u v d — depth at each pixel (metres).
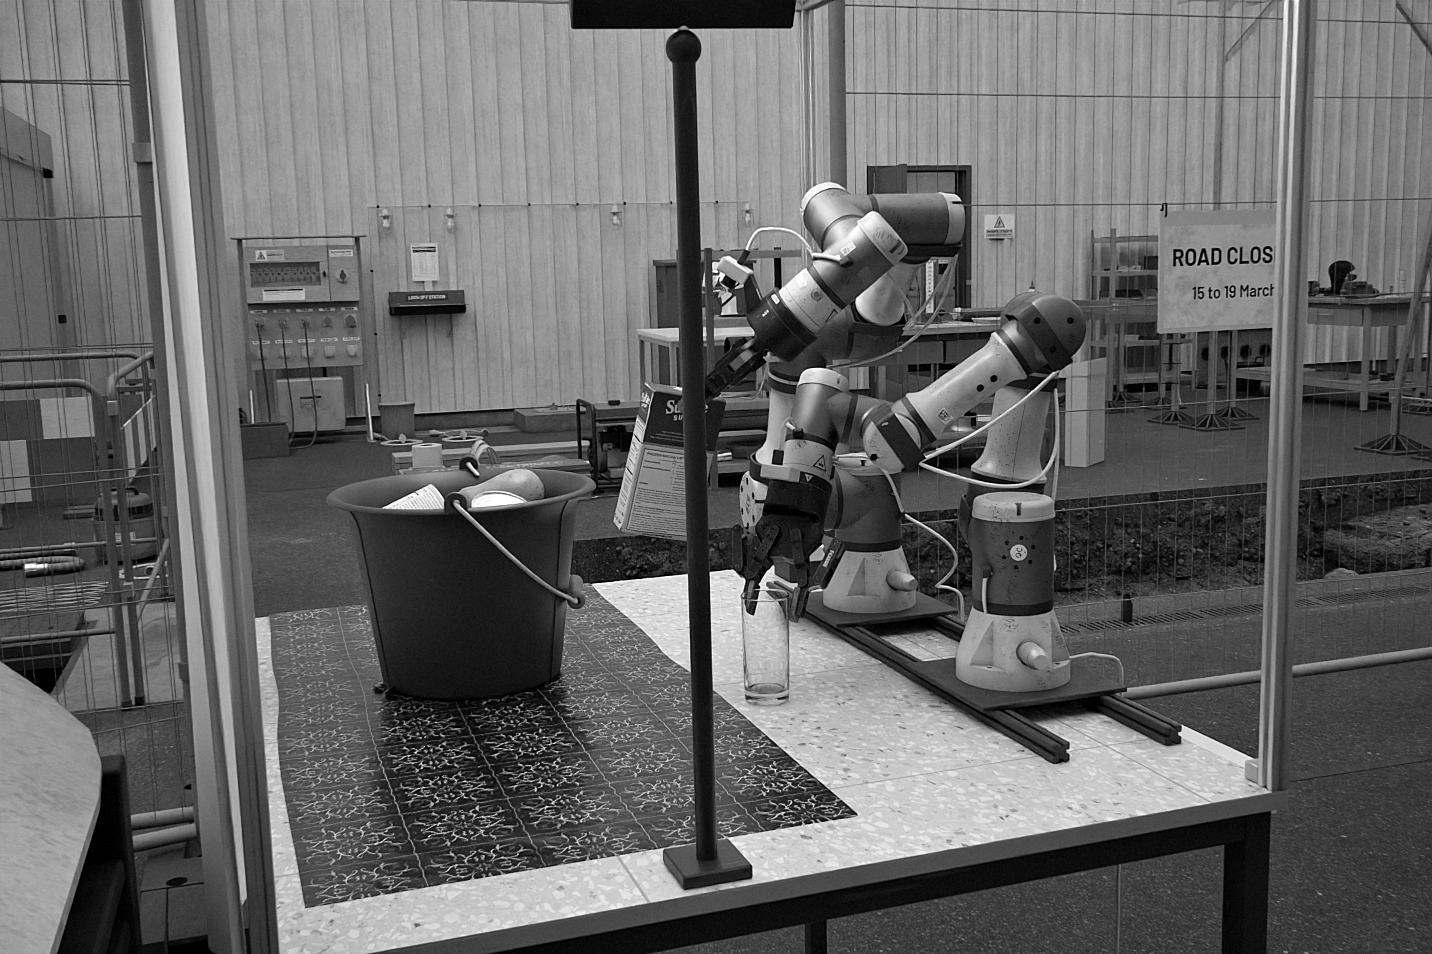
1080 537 7.496
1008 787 1.338
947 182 16.451
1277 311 1.255
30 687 1.081
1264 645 1.303
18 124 8.757
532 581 1.644
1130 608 4.970
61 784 0.921
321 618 2.043
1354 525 7.919
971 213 12.632
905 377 11.672
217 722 0.994
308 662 1.827
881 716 1.554
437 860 1.205
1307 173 1.229
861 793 1.332
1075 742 1.456
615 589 2.194
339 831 1.273
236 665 0.988
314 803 1.342
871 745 1.462
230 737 1.122
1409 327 8.718
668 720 1.557
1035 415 1.650
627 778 1.385
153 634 5.177
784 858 1.192
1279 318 1.255
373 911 1.115
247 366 10.720
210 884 1.045
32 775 0.910
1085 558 7.502
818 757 1.431
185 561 1.006
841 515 1.890
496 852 1.218
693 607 1.132
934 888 1.214
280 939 1.073
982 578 1.566
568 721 1.562
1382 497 8.092
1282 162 1.236
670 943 1.138
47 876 0.795
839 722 1.537
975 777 1.365
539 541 1.639
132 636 4.283
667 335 9.823
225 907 1.040
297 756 1.474
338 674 1.769
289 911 1.119
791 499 1.628
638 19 1.058
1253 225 3.546
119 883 1.028
